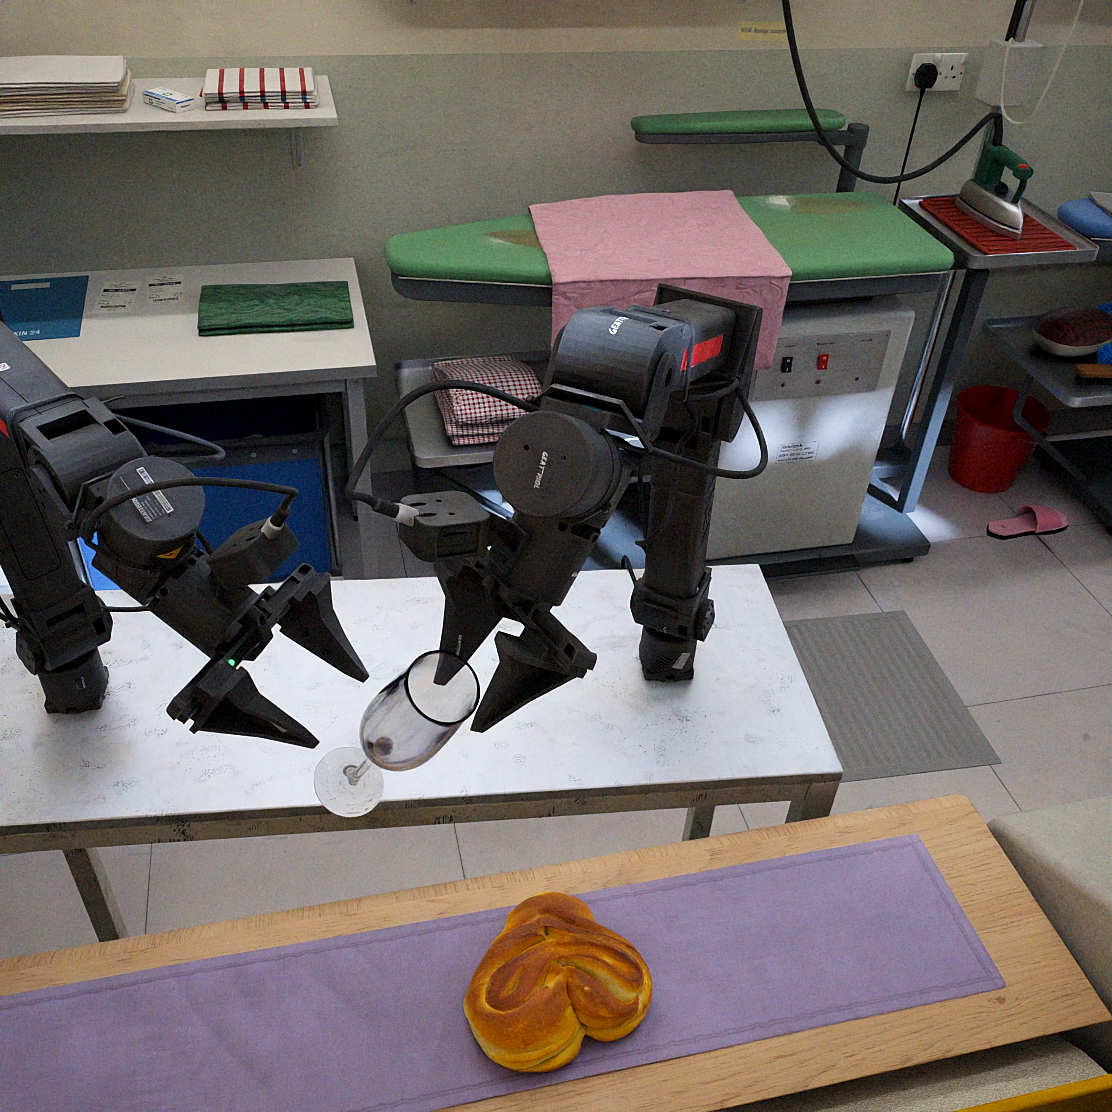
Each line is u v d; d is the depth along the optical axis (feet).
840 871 3.238
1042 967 3.022
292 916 3.048
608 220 7.829
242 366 7.058
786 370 8.071
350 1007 2.835
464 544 2.146
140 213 7.991
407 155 8.175
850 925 3.093
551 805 3.502
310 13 7.425
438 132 8.121
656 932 3.049
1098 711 8.356
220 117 6.841
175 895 6.740
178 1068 2.691
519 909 2.948
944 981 2.972
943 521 10.245
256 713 2.412
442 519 2.114
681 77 8.283
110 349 7.158
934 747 7.956
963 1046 2.832
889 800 7.579
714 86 8.386
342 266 8.342
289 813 3.368
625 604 4.167
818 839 3.332
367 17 7.522
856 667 8.594
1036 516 10.032
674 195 8.206
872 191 9.267
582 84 8.145
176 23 7.277
